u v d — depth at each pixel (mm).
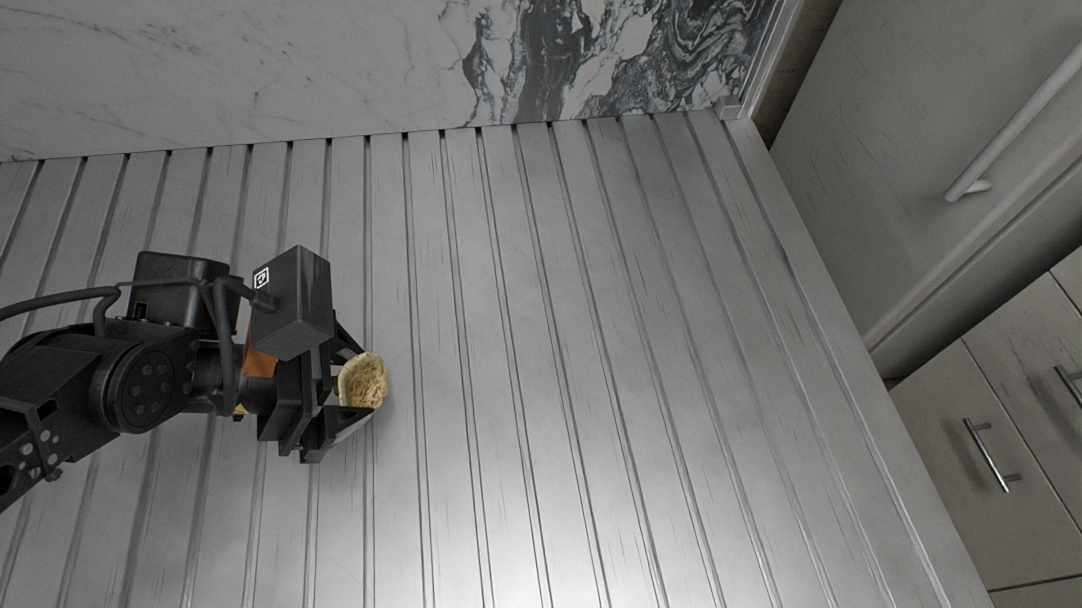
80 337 374
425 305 733
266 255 760
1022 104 784
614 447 650
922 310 1168
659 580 590
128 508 590
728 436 664
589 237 804
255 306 393
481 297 744
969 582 596
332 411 509
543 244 793
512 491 619
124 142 825
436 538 591
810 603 578
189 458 619
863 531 617
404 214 808
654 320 740
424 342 706
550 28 789
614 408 687
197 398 443
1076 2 754
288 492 606
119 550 569
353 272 753
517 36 790
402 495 611
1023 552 1073
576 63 842
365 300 740
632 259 788
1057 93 792
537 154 882
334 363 560
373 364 567
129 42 710
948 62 954
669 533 605
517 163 870
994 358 1081
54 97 752
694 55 865
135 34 703
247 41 734
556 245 794
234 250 769
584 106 910
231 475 612
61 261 738
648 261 788
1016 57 841
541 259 795
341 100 827
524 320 729
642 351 715
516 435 651
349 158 857
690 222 844
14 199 785
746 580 586
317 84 800
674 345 722
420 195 827
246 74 770
